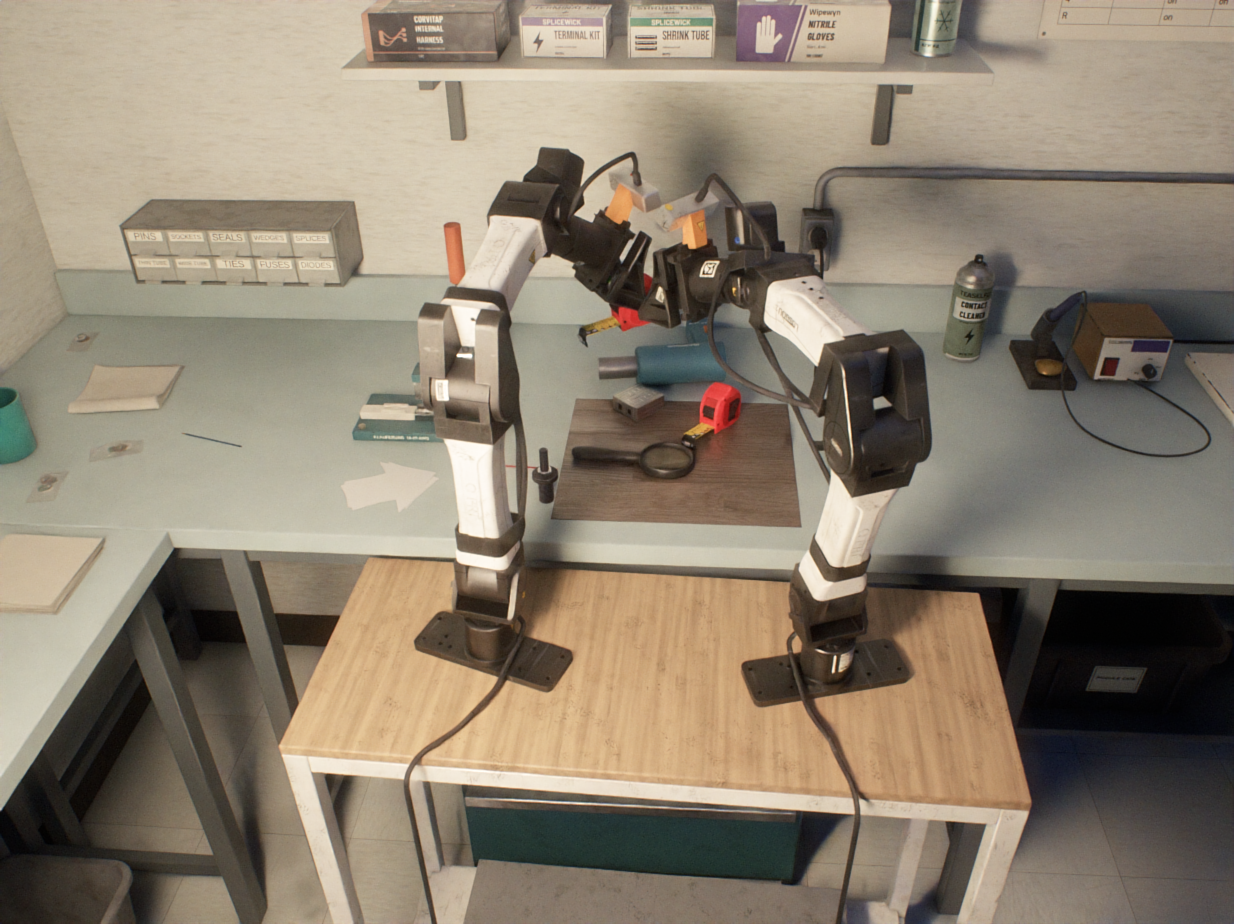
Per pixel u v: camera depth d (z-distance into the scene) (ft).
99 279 6.588
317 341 6.402
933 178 5.884
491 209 3.932
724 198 6.096
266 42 5.758
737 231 4.077
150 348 6.354
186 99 5.968
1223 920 6.358
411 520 4.911
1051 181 5.908
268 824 7.017
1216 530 4.785
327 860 4.387
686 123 5.863
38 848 6.214
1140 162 5.812
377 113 5.945
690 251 4.306
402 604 4.639
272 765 7.427
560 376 6.015
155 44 5.802
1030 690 6.864
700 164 5.991
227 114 6.003
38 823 6.602
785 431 5.506
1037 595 4.922
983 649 4.372
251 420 5.657
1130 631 7.404
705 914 5.555
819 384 3.435
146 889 6.616
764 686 4.171
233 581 5.216
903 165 5.915
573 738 4.004
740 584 4.728
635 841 6.333
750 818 5.959
